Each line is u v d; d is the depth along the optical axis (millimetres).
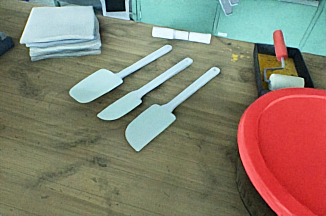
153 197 303
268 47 536
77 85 419
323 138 262
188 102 427
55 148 346
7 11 634
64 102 411
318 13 1743
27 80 446
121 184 313
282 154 245
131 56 518
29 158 333
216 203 302
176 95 439
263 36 1972
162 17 2095
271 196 212
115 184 313
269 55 539
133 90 442
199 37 561
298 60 513
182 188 314
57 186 307
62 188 305
